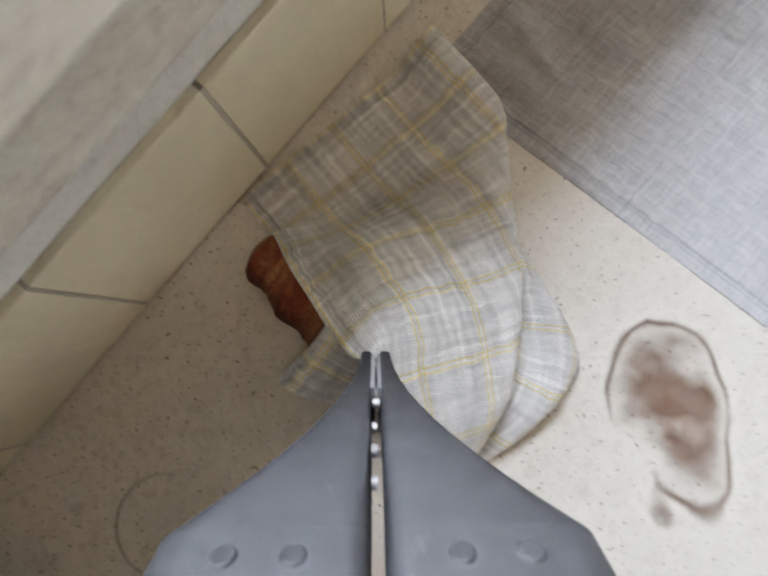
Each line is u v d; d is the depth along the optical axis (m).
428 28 0.244
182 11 0.135
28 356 0.206
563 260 0.246
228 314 0.257
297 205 0.259
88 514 0.253
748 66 0.247
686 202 0.243
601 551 0.078
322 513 0.086
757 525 0.228
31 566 0.253
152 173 0.190
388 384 0.139
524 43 0.258
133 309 0.251
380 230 0.217
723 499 0.230
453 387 0.191
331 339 0.200
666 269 0.242
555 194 0.250
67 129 0.131
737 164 0.243
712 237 0.241
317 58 0.228
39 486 0.257
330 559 0.076
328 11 0.210
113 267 0.212
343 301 0.194
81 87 0.126
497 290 0.208
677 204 0.244
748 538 0.228
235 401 0.253
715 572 0.228
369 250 0.205
